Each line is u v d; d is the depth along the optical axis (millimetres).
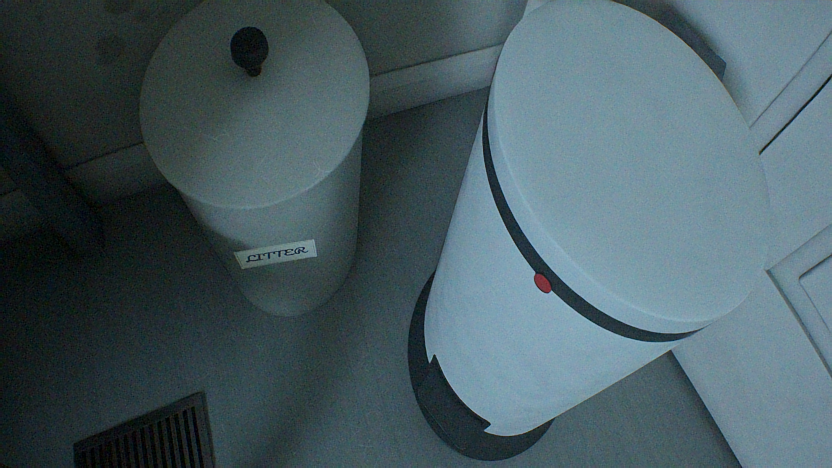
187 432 574
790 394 554
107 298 621
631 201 295
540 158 300
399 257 731
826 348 494
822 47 395
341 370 645
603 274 276
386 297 700
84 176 618
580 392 423
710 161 325
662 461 671
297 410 614
